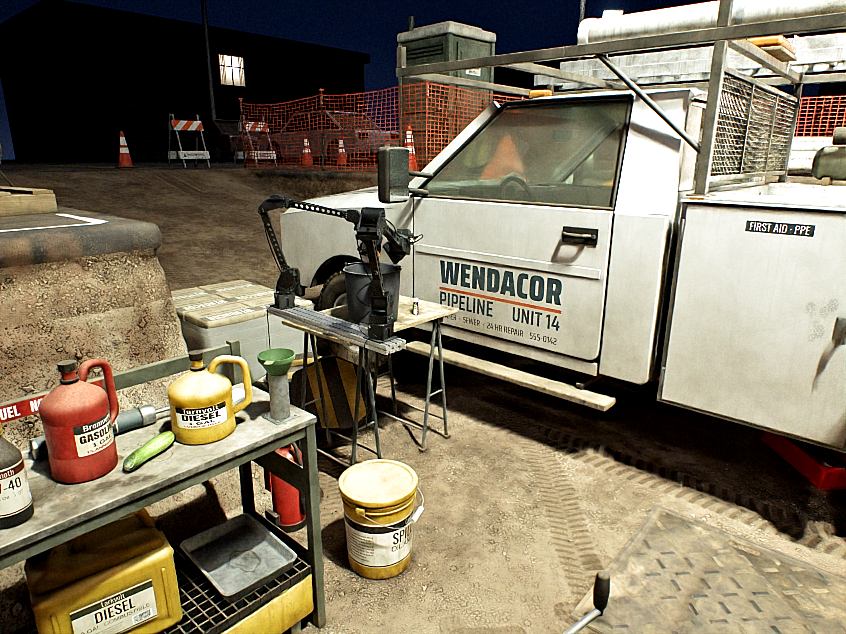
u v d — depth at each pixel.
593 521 2.578
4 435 1.986
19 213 2.613
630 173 2.647
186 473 1.468
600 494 2.784
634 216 2.625
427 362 4.546
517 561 2.321
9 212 2.580
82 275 2.154
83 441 1.377
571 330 2.970
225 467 1.564
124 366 2.269
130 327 2.271
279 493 2.105
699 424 3.513
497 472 2.974
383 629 1.983
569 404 3.790
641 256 2.642
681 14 2.576
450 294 3.477
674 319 2.569
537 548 2.399
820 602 2.096
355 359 4.244
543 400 3.850
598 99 2.776
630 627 1.988
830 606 2.077
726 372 2.466
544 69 3.310
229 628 1.691
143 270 2.318
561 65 4.112
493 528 2.527
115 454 1.471
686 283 2.501
